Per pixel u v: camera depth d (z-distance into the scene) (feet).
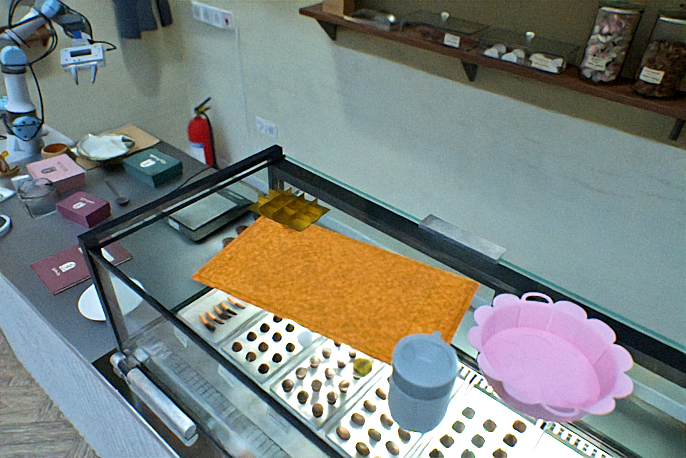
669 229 5.957
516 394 2.287
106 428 4.792
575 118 6.089
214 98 10.755
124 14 9.200
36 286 4.393
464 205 7.714
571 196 6.548
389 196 8.663
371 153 8.496
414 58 7.159
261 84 9.561
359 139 8.534
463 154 7.326
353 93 8.176
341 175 9.221
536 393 2.500
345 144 8.804
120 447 4.691
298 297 2.960
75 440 6.462
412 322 2.831
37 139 6.735
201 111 10.533
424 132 7.603
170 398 3.559
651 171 5.806
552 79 5.532
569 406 2.449
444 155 7.550
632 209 6.127
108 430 4.680
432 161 7.742
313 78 8.610
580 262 6.877
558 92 6.084
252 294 2.969
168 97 10.975
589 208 6.464
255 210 3.612
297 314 2.855
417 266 3.203
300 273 3.123
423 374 2.138
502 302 2.748
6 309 5.576
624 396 2.298
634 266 6.421
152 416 3.448
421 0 6.710
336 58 8.088
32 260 4.653
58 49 8.967
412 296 2.992
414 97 7.445
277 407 2.404
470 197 7.577
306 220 3.518
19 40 6.030
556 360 2.663
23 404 6.845
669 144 5.571
